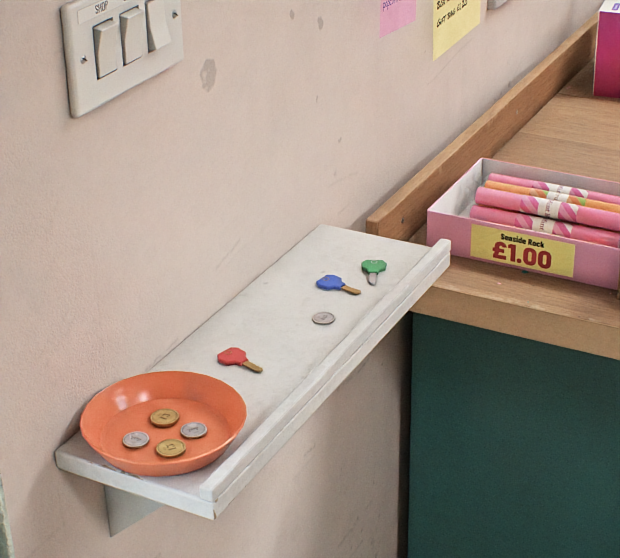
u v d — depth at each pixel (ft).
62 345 3.373
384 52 4.800
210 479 3.238
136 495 3.634
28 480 3.355
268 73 4.054
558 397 5.254
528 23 6.222
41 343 3.290
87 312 3.444
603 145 5.851
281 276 4.252
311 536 5.116
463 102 5.644
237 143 3.972
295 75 4.216
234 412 3.489
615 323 4.465
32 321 3.238
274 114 4.144
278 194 4.280
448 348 5.407
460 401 5.493
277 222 4.314
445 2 5.033
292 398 3.551
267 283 4.212
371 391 5.368
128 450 3.402
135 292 3.633
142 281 3.654
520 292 4.670
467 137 5.437
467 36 5.527
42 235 3.204
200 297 3.962
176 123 3.644
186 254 3.838
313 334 3.925
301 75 4.253
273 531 4.785
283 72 4.140
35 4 2.998
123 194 3.483
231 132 3.926
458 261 4.889
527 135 5.967
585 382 5.164
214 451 3.290
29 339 3.242
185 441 3.433
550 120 6.127
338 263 4.324
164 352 3.838
